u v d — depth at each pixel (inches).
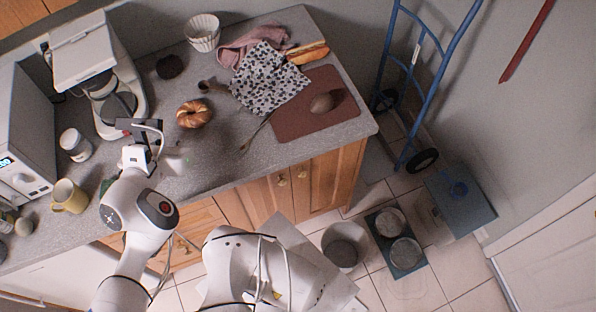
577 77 37.87
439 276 71.01
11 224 37.92
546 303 57.24
